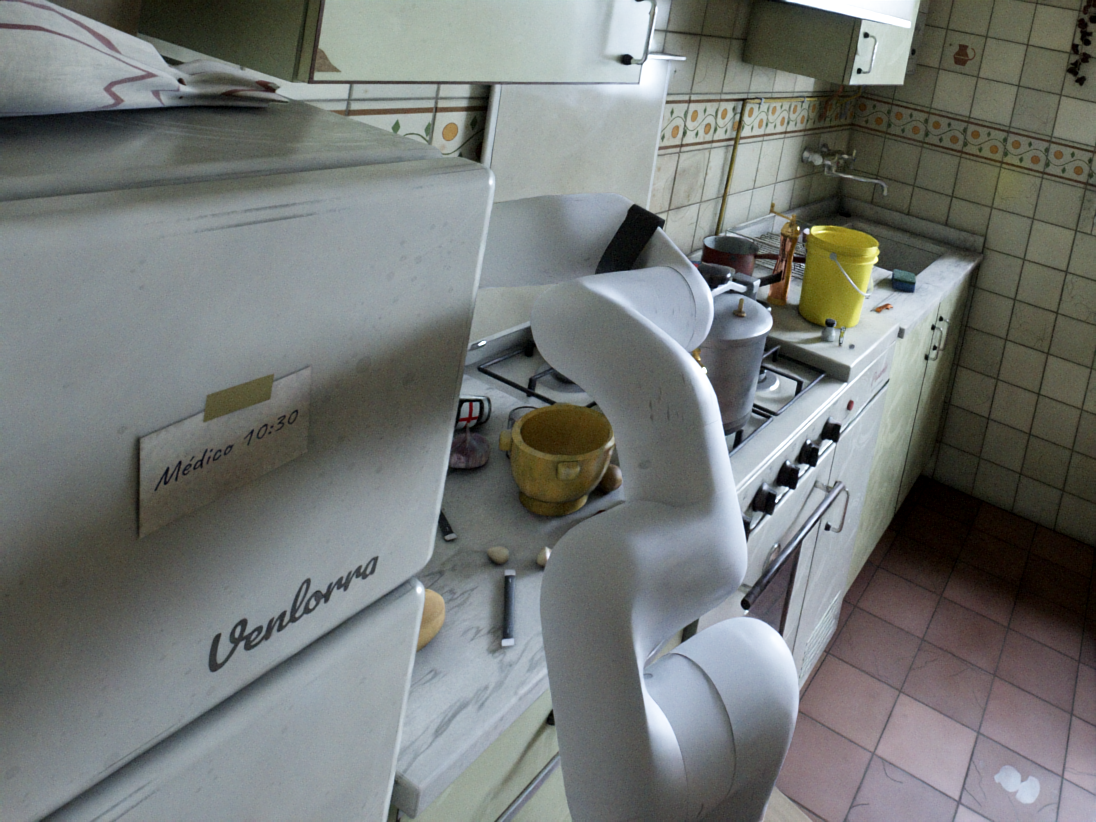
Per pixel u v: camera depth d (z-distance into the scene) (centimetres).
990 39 288.9
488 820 83.6
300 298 48.4
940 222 295.6
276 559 50.7
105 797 44.8
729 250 214.8
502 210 76.3
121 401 40.6
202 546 46.1
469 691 78.9
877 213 302.8
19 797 40.2
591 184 165.0
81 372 38.8
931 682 202.8
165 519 43.8
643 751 49.7
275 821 55.0
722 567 58.9
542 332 64.7
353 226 50.7
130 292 40.0
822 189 295.1
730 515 61.4
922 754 181.9
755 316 135.8
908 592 233.9
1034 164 282.7
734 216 234.3
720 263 200.9
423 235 55.8
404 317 55.9
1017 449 284.4
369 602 58.7
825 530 174.1
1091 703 206.4
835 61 207.5
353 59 79.2
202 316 43.4
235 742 50.8
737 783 54.6
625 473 61.8
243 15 78.8
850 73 206.2
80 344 38.5
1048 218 280.8
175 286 41.8
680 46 189.4
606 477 112.5
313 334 49.7
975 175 290.7
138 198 41.2
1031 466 282.6
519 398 136.7
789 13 212.7
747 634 60.3
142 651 44.3
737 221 236.8
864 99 307.3
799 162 270.0
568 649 52.4
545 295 65.8
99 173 43.5
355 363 53.0
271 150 53.4
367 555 57.4
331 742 58.0
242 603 49.2
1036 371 282.0
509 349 153.0
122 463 41.3
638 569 53.9
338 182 50.4
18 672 39.0
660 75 180.7
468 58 92.2
